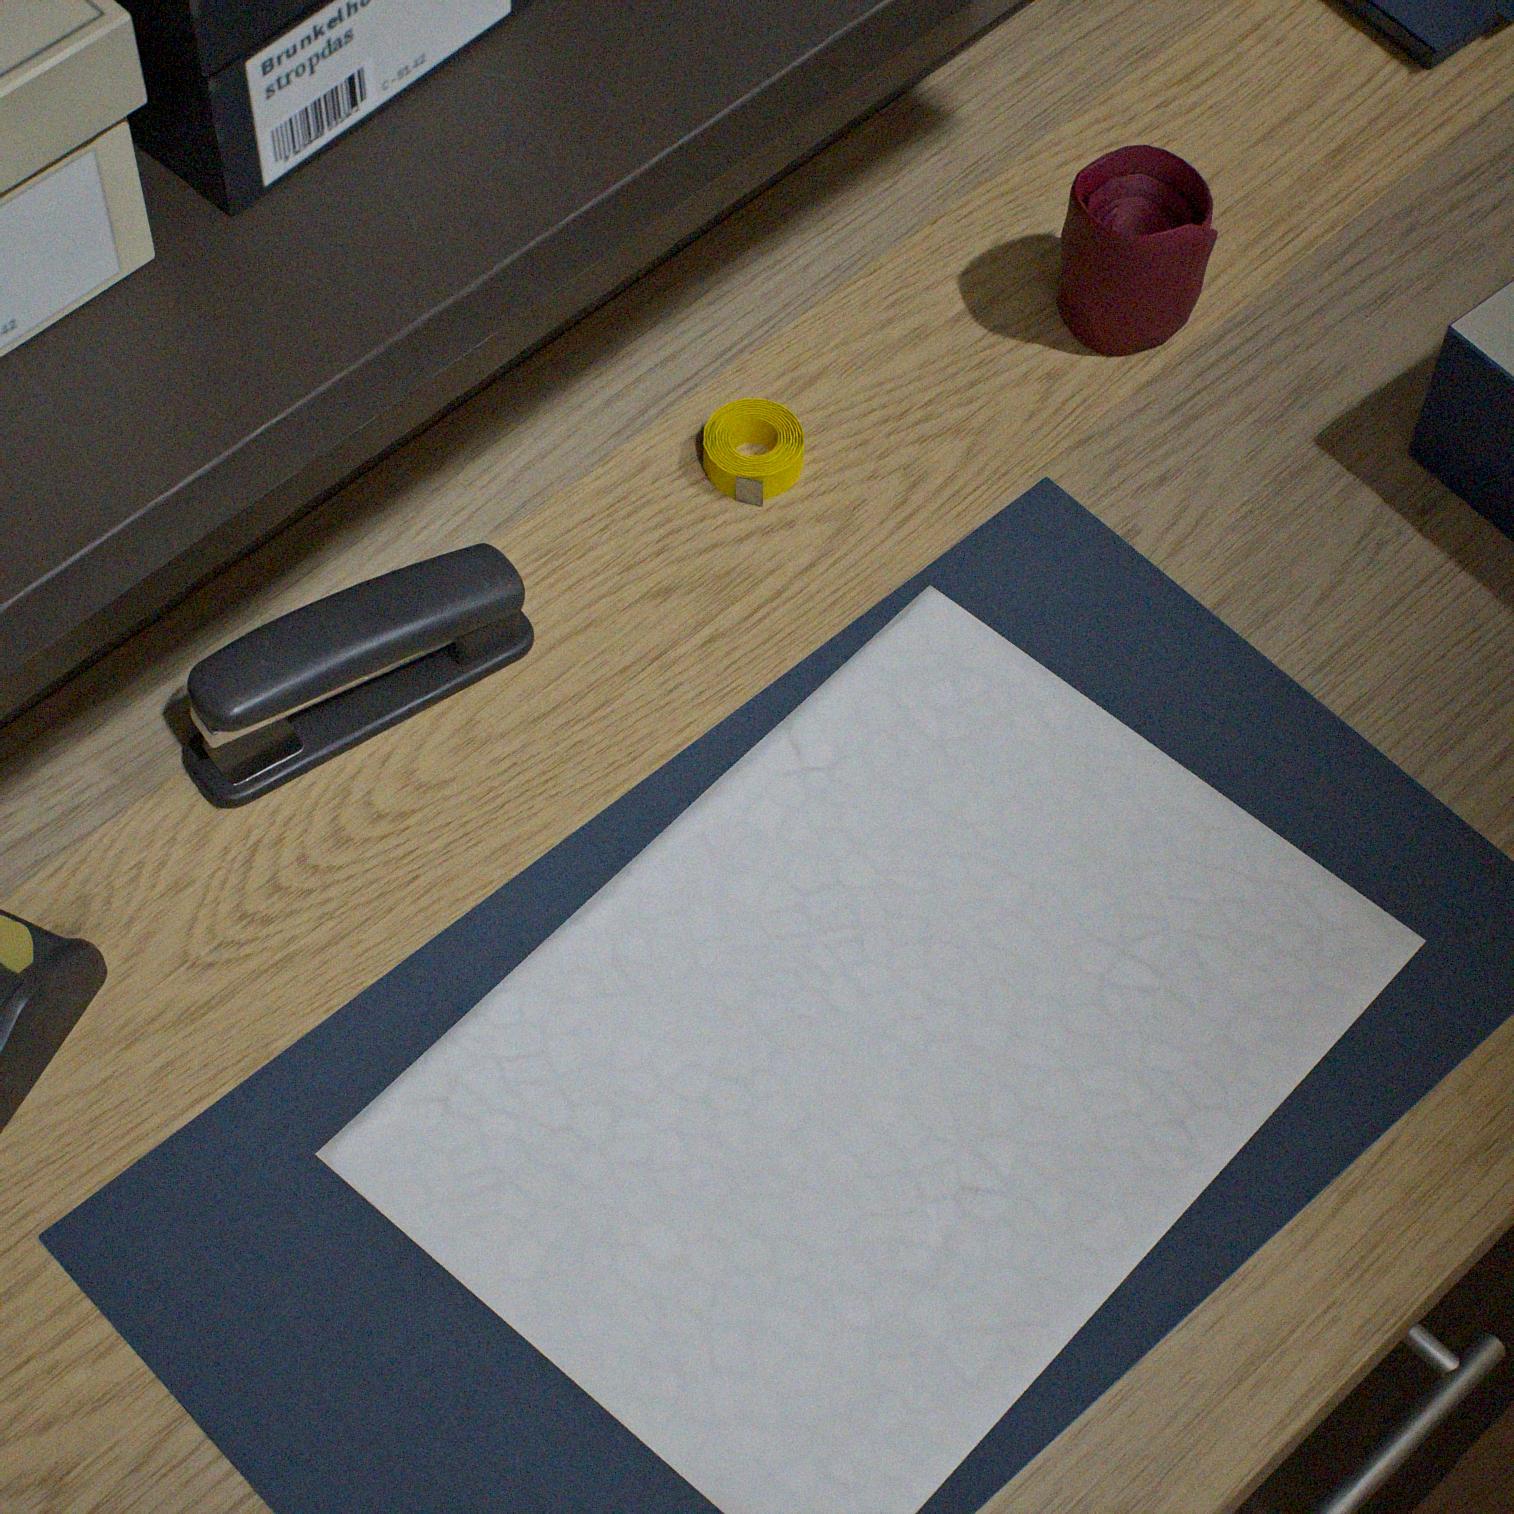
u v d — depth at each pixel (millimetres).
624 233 850
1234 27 1468
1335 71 1454
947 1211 1126
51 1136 1137
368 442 1261
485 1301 1103
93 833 1208
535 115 846
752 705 1246
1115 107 1437
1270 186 1413
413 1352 1092
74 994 1146
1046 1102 1152
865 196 1402
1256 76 1451
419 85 851
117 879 1197
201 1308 1099
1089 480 1317
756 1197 1128
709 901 1195
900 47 895
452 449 1316
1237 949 1190
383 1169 1130
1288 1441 1089
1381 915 1201
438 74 853
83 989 1152
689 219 1334
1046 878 1205
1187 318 1352
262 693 1176
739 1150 1138
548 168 835
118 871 1199
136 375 792
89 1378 1086
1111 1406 1092
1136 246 1295
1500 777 1241
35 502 769
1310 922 1198
